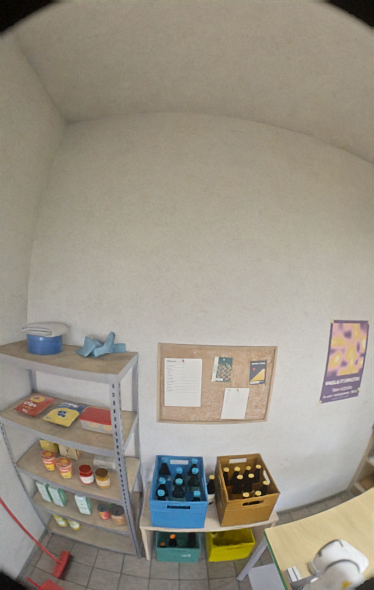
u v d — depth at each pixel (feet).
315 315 3.909
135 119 3.786
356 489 3.707
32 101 2.190
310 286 3.905
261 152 3.879
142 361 3.798
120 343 3.694
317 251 3.913
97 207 3.768
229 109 3.603
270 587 1.238
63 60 1.739
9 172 2.480
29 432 2.426
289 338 3.889
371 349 3.972
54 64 1.754
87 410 3.110
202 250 3.834
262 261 3.871
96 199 3.766
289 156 3.902
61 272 3.745
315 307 3.909
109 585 1.417
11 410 2.706
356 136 3.269
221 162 3.849
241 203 3.860
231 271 3.851
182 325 3.822
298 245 3.898
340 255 3.935
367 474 3.893
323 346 3.918
